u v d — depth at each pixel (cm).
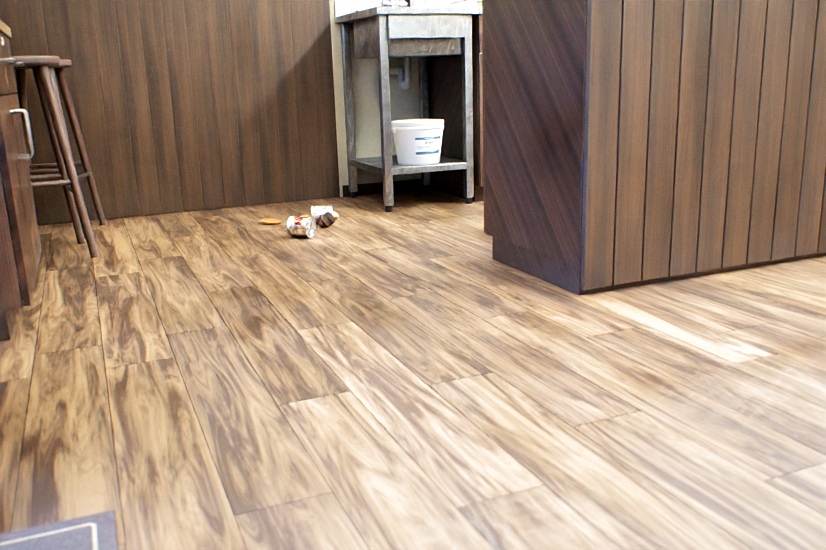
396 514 113.2
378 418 144.9
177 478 125.4
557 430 137.8
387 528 109.8
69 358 181.7
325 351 181.0
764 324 189.7
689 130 218.1
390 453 131.4
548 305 210.6
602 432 136.5
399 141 363.8
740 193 230.9
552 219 226.0
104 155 357.6
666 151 216.6
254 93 377.8
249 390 159.8
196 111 369.1
